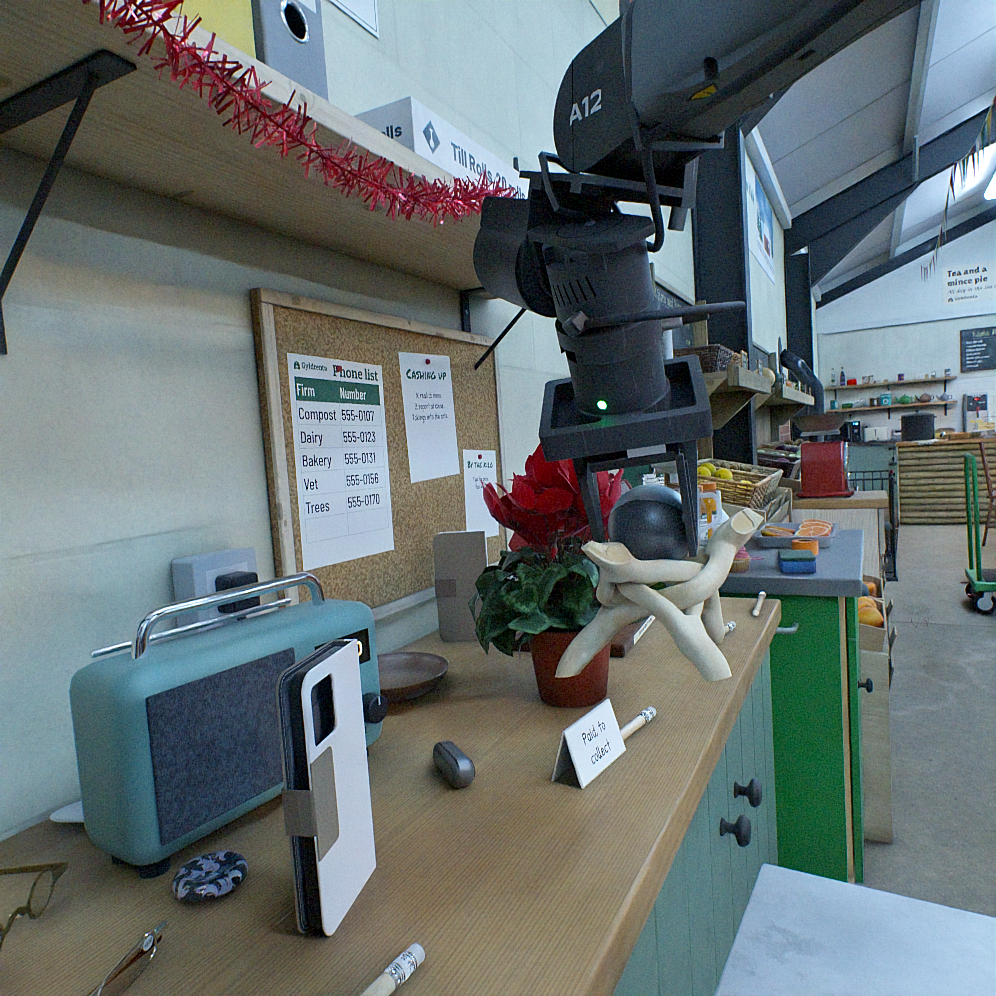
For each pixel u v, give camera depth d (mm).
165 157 641
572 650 492
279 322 858
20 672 603
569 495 715
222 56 507
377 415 1023
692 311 365
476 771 650
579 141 370
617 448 419
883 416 9965
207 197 744
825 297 10107
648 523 463
